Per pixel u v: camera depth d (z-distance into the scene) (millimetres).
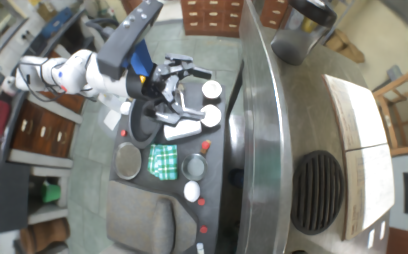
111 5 1188
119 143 536
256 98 190
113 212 376
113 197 397
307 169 155
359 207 115
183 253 374
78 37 1024
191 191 408
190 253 374
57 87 283
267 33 280
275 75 135
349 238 97
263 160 147
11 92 351
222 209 695
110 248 340
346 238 103
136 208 386
